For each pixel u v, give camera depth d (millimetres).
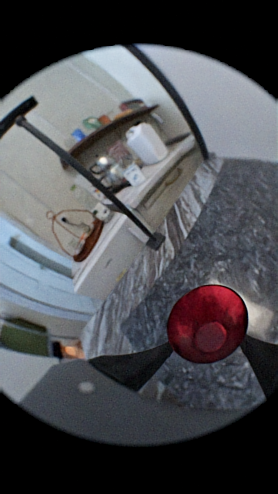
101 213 506
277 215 119
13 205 399
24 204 463
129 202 416
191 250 276
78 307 1307
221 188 290
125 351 225
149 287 304
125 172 425
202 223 290
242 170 241
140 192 414
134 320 272
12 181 322
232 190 254
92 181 190
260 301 103
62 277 1672
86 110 352
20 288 704
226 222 236
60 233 731
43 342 585
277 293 79
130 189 505
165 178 511
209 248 243
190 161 556
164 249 339
